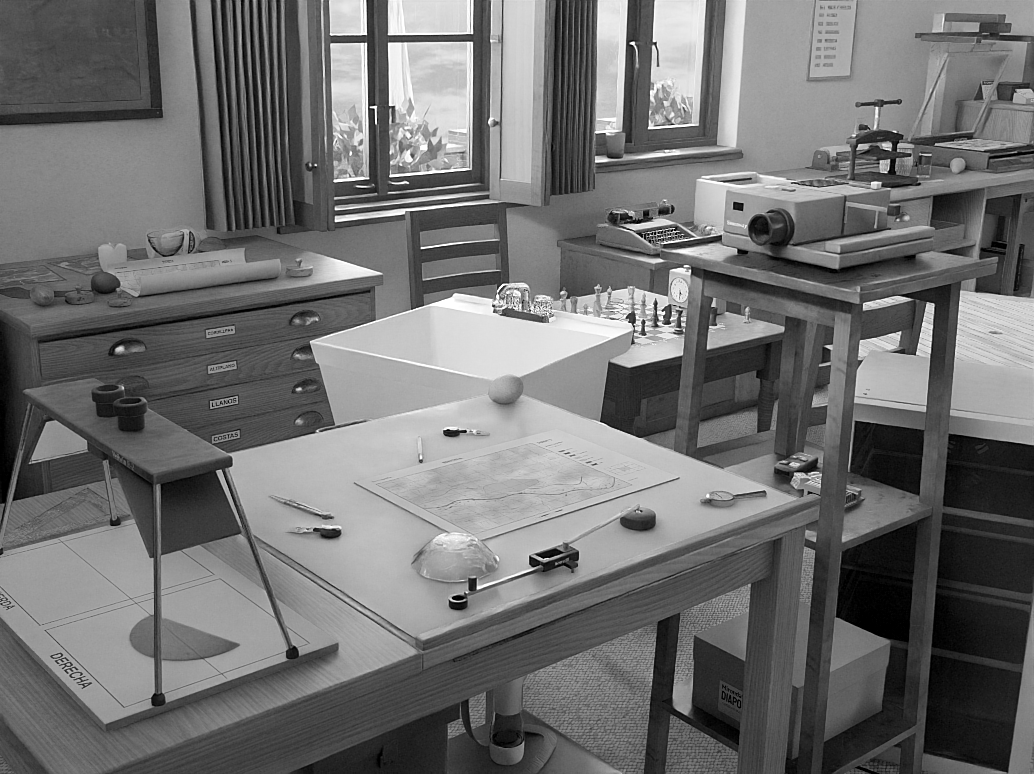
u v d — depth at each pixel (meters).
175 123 4.101
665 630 2.713
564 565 1.853
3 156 3.789
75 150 3.919
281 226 4.420
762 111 5.886
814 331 3.137
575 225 5.310
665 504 2.104
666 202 5.344
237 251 3.846
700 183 5.529
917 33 6.264
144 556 1.850
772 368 3.958
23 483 3.470
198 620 1.668
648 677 3.361
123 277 3.632
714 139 5.888
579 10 4.913
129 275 3.644
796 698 2.514
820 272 2.310
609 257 5.037
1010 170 6.133
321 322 3.770
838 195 2.394
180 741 1.425
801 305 2.324
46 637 1.619
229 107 4.105
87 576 1.785
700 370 2.553
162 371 3.482
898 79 6.486
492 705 2.825
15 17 3.715
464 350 3.545
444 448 2.338
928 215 5.758
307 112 4.251
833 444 2.308
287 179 4.292
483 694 3.264
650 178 5.525
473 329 3.515
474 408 2.562
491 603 1.755
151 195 4.106
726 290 2.453
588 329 3.352
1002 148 6.300
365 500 2.096
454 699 1.731
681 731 3.121
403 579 1.821
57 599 1.718
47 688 1.527
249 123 4.158
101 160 3.977
